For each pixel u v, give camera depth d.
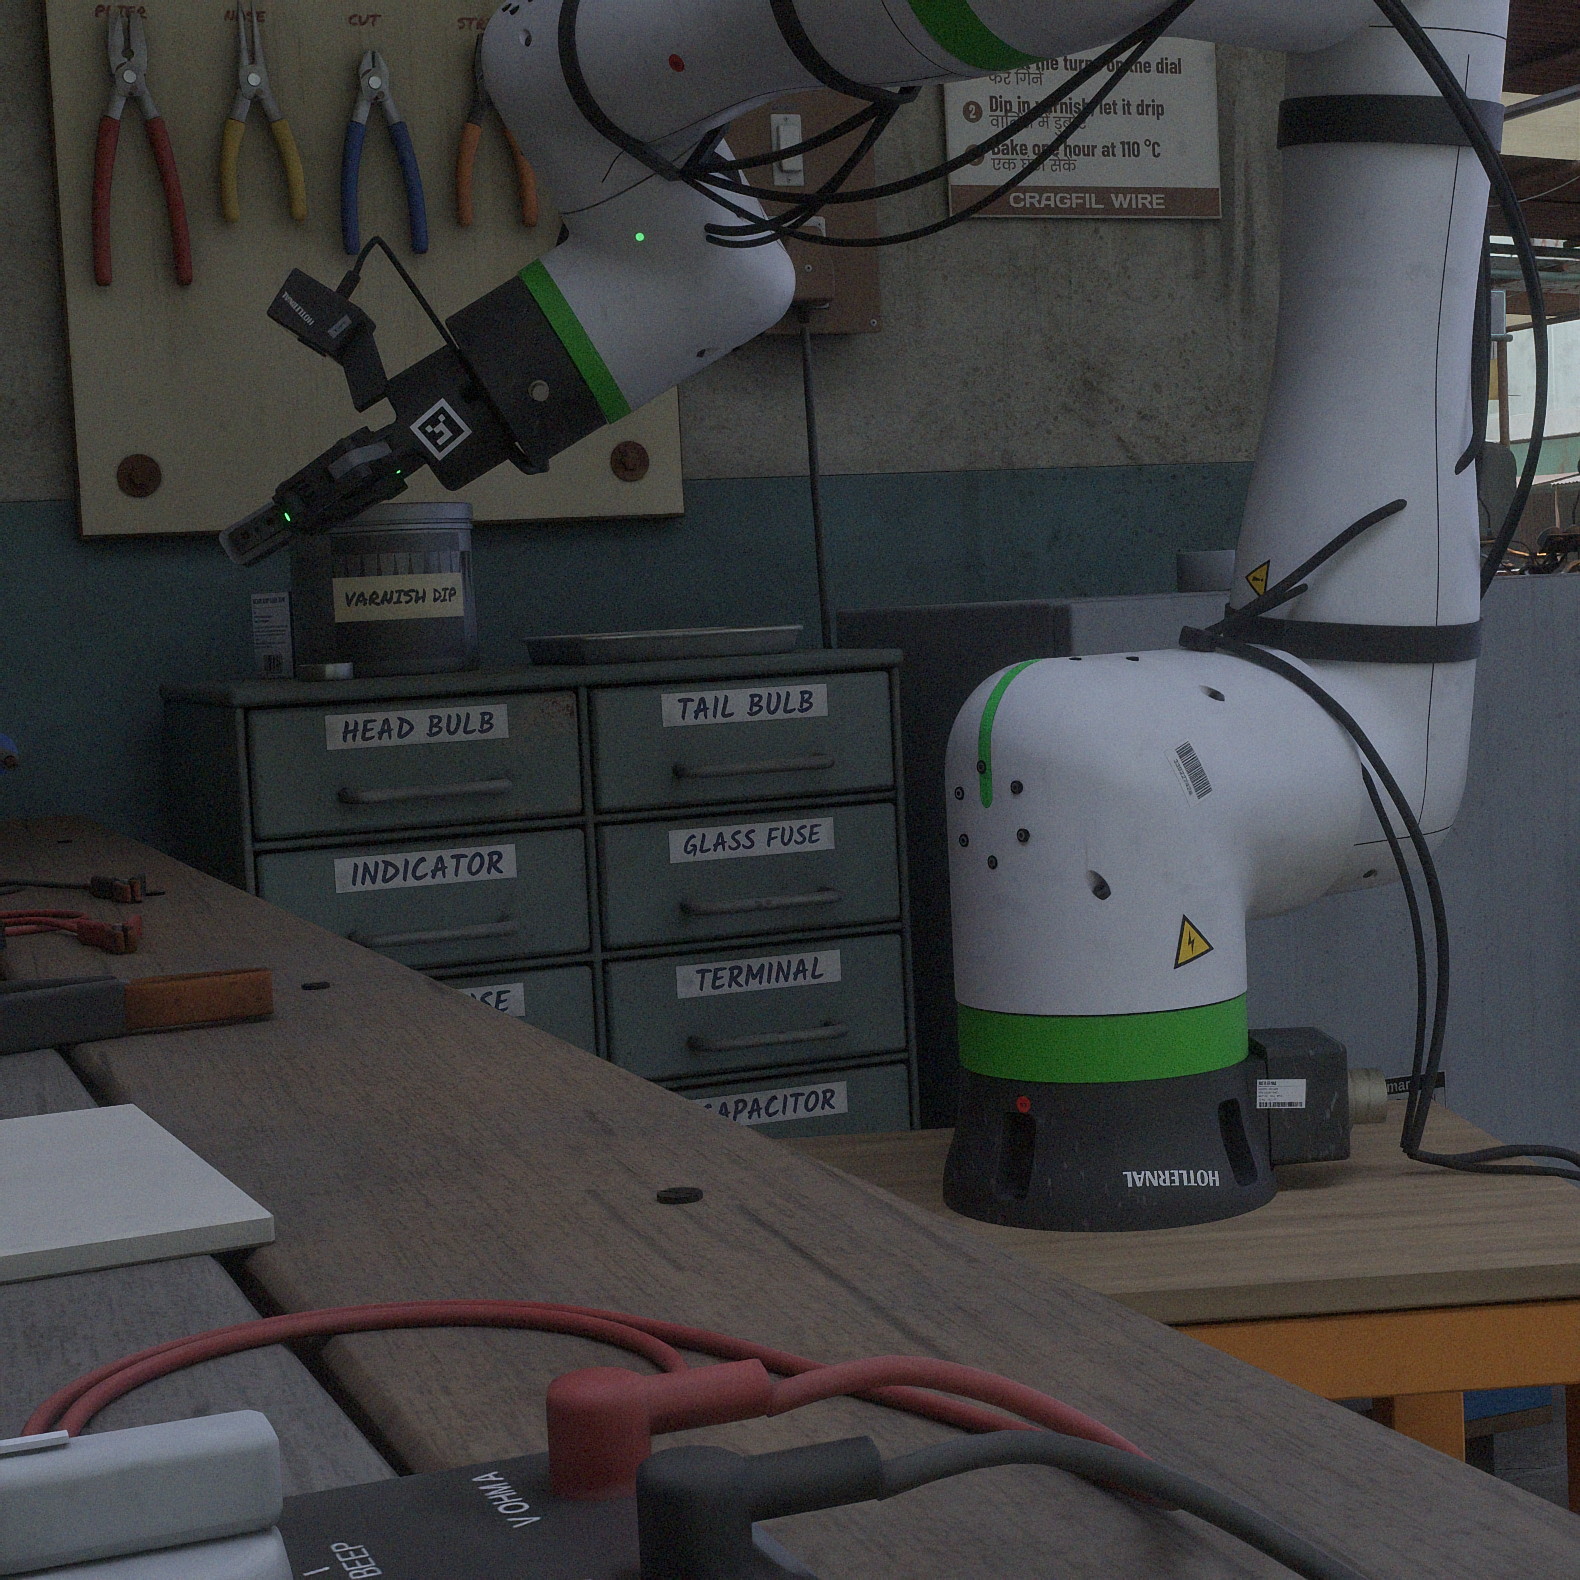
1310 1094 1.208
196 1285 0.516
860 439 2.158
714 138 1.471
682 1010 1.770
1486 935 1.841
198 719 1.786
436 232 1.998
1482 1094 1.846
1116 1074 1.163
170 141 1.922
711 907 1.738
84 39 1.896
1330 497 1.263
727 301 1.496
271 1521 0.262
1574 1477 1.110
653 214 1.467
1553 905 1.861
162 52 1.917
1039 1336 0.451
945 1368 0.309
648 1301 0.487
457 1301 0.481
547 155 1.464
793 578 2.142
